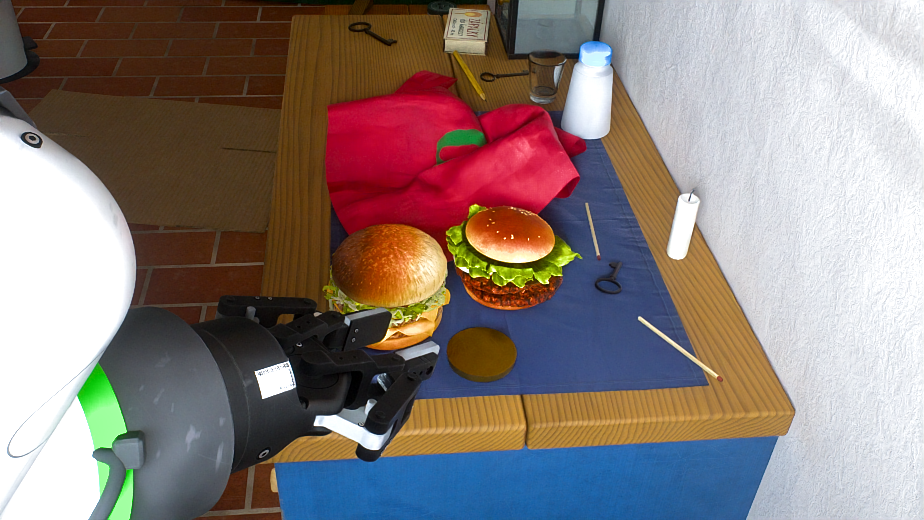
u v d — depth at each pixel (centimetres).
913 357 59.3
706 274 89.0
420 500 78.6
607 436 74.2
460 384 75.6
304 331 48.5
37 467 31.0
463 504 79.6
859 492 66.4
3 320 19.5
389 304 74.3
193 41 324.1
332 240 90.9
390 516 79.6
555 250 82.7
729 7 87.0
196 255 225.7
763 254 81.2
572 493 80.2
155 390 35.6
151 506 35.5
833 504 70.2
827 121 69.3
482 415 73.1
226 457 38.0
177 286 216.0
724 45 88.5
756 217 82.5
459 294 85.0
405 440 71.9
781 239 77.6
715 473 80.6
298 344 48.2
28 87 291.8
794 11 74.0
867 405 65.0
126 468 33.3
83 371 22.5
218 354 40.3
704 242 93.3
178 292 214.2
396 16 136.4
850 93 65.9
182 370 36.9
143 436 33.8
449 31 127.5
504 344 78.5
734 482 81.7
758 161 81.7
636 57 116.8
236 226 234.9
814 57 71.0
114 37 324.0
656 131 109.8
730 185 88.1
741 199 85.6
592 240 92.7
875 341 63.7
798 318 75.0
